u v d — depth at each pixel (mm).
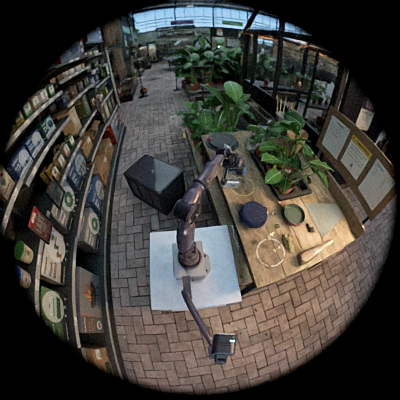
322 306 1258
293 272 850
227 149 701
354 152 849
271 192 1212
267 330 1220
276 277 846
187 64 3250
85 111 1691
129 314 1360
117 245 1833
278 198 1120
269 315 1316
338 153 1020
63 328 671
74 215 1363
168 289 980
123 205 2177
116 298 1455
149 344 1172
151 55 9607
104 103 2336
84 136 1820
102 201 1963
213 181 1983
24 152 711
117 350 1044
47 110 1247
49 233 855
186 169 2533
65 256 1062
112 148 2635
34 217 726
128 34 5416
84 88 1576
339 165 1042
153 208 2139
